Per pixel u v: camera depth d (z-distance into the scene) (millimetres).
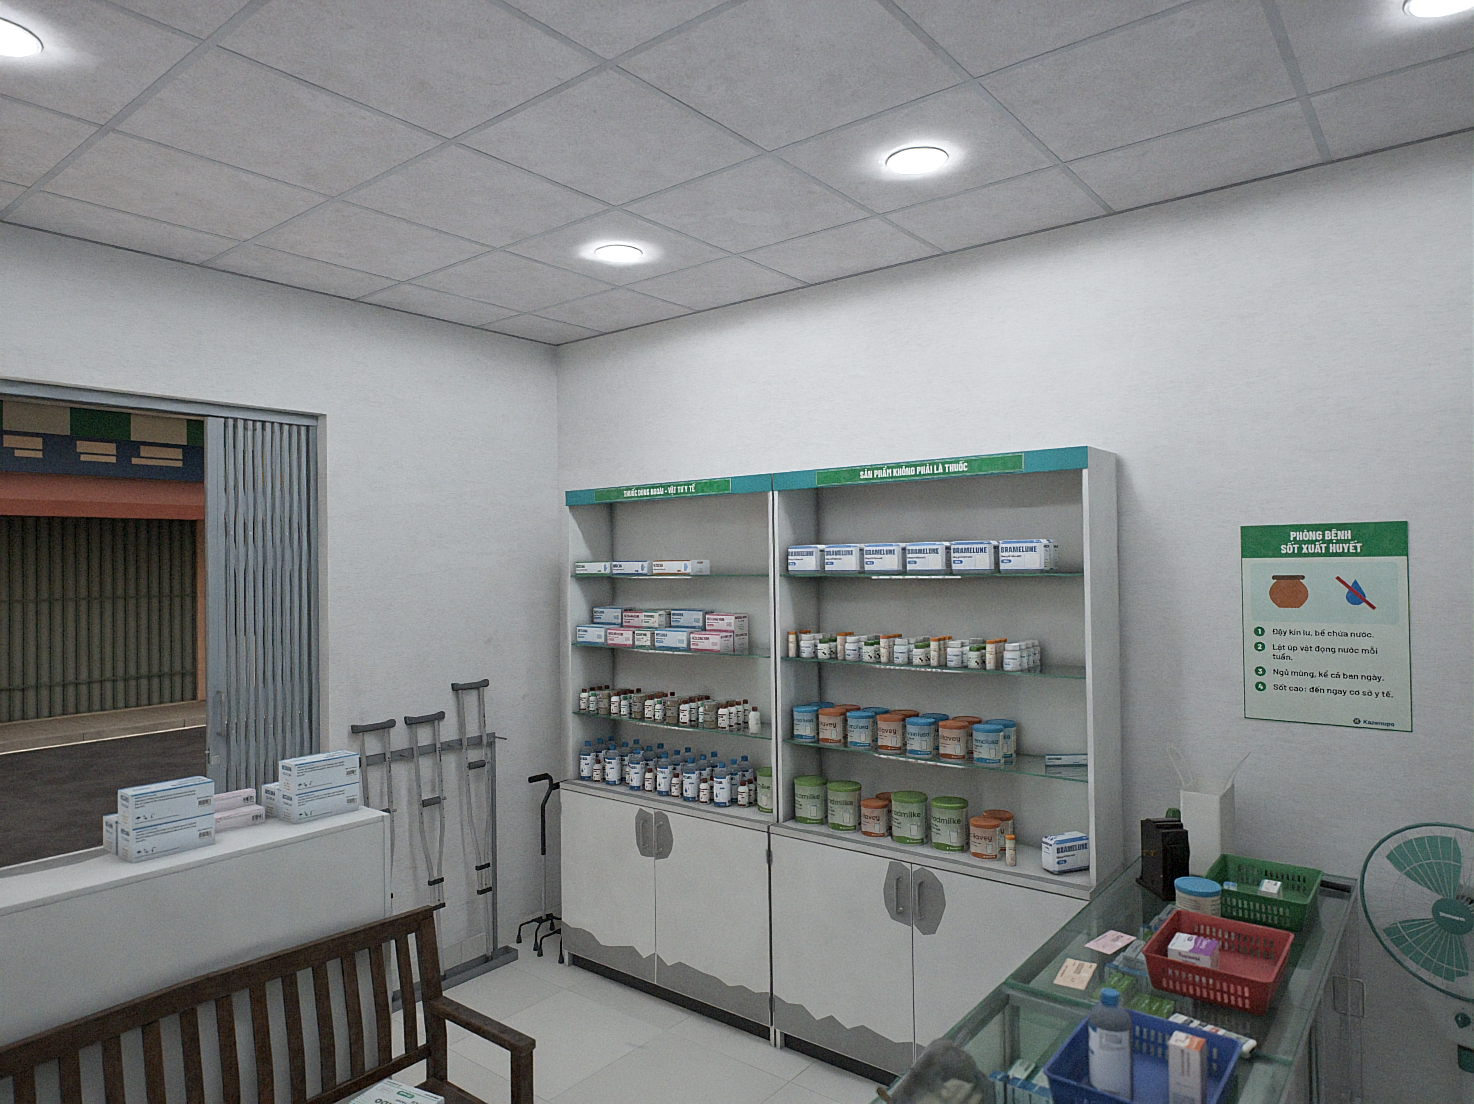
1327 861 2721
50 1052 1971
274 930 2398
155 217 3004
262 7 1885
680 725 3909
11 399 4306
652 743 4371
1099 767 2875
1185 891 2246
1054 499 3188
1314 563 2738
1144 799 3036
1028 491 3245
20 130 2399
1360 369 2671
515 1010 3860
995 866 3024
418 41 2015
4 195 2813
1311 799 2745
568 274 3652
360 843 2586
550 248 3348
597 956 4115
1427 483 2575
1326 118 2437
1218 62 2151
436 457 4275
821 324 3820
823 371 3814
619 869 4029
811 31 1998
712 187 2823
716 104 2312
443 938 4256
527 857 4639
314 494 3901
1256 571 2832
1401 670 2609
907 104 2323
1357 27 2018
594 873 4128
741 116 2376
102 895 2101
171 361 3411
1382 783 2638
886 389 3631
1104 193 2916
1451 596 2542
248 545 3693
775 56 2095
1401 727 2609
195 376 3474
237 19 1925
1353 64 2170
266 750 3760
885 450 3634
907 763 3537
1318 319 2735
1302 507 2760
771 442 3979
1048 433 3233
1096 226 3132
